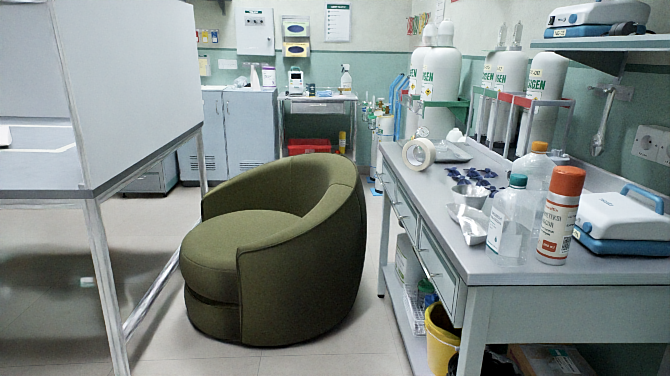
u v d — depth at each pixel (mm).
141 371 1678
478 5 2258
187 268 1778
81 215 3153
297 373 1674
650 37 810
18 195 1302
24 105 2463
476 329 894
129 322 1641
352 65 3914
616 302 898
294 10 3727
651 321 920
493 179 1416
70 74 1190
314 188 2166
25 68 2395
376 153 3947
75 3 1219
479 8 2244
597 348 1324
